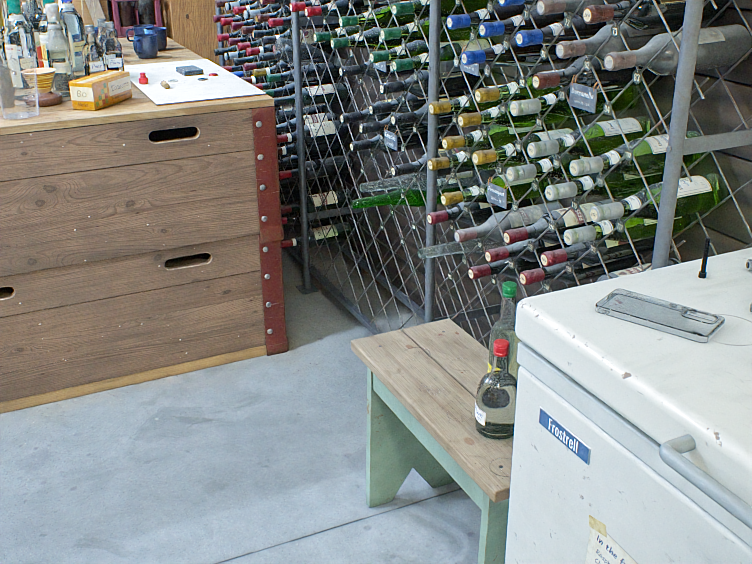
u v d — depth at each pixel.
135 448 2.421
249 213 2.688
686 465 0.934
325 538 2.075
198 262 2.699
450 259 2.800
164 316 2.697
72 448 2.423
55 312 2.542
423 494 2.226
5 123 2.324
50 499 2.216
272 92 3.298
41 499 2.216
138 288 2.625
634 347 1.135
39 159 2.360
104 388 2.701
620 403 1.093
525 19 1.796
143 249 2.583
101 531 2.102
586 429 1.188
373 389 2.038
